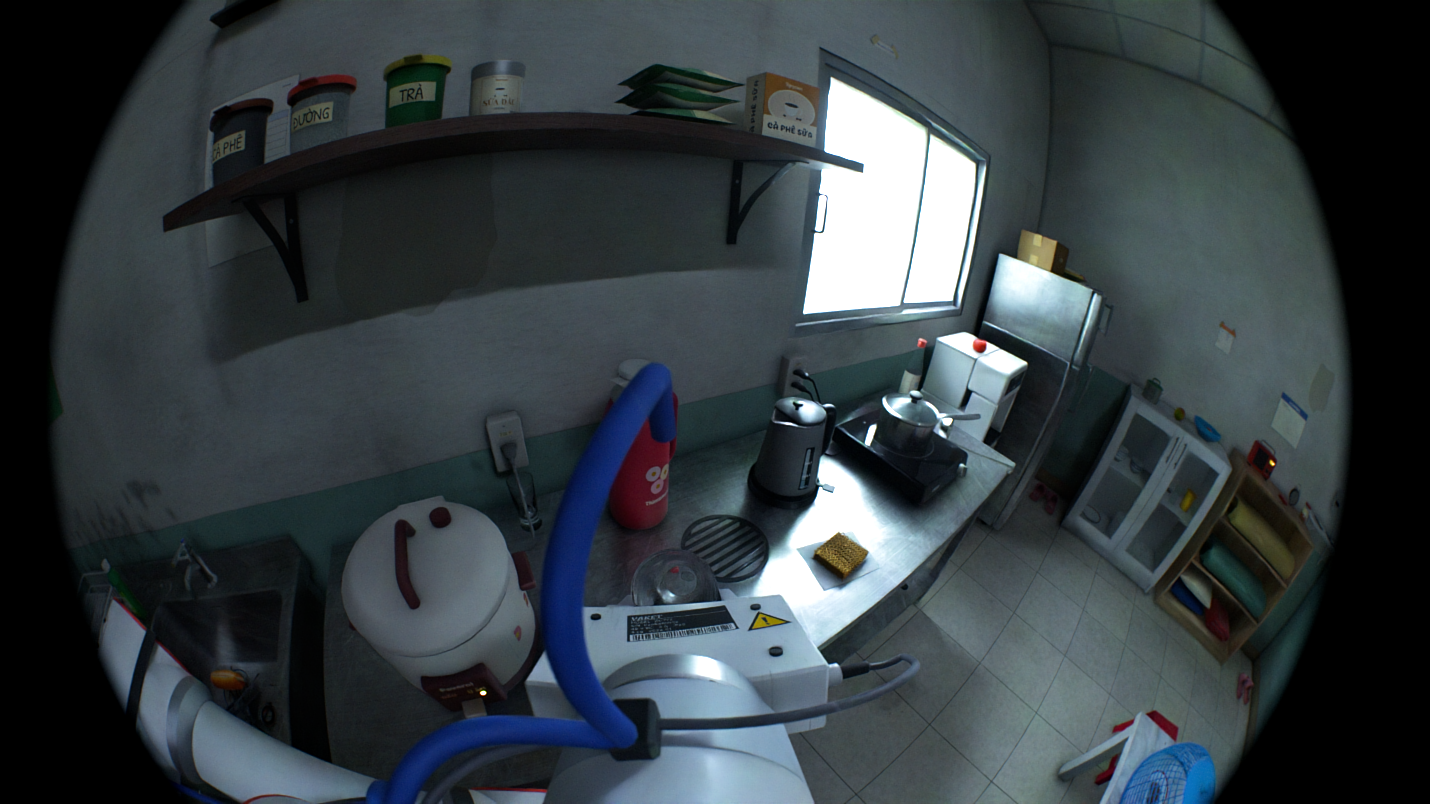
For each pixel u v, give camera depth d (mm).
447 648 347
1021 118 1296
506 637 434
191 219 151
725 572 742
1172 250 1063
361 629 316
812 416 847
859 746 958
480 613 387
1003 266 1554
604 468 65
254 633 432
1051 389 1458
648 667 122
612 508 822
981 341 1347
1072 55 1087
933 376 1520
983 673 1126
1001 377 1241
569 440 864
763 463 913
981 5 814
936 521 869
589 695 55
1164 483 1146
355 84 260
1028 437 1607
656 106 513
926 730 965
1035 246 1398
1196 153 615
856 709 1092
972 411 1379
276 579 484
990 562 1666
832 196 959
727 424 1105
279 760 83
